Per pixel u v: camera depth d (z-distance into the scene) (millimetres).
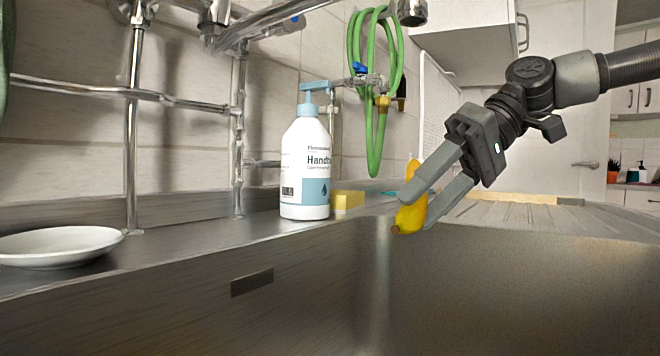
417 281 475
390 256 500
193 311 255
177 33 368
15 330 155
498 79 1445
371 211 541
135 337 211
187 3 304
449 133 396
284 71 541
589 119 1378
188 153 400
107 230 258
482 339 414
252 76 482
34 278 177
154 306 226
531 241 385
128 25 311
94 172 301
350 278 478
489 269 415
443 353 444
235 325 293
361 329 499
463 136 380
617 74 333
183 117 390
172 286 240
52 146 266
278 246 346
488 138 370
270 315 334
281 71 535
